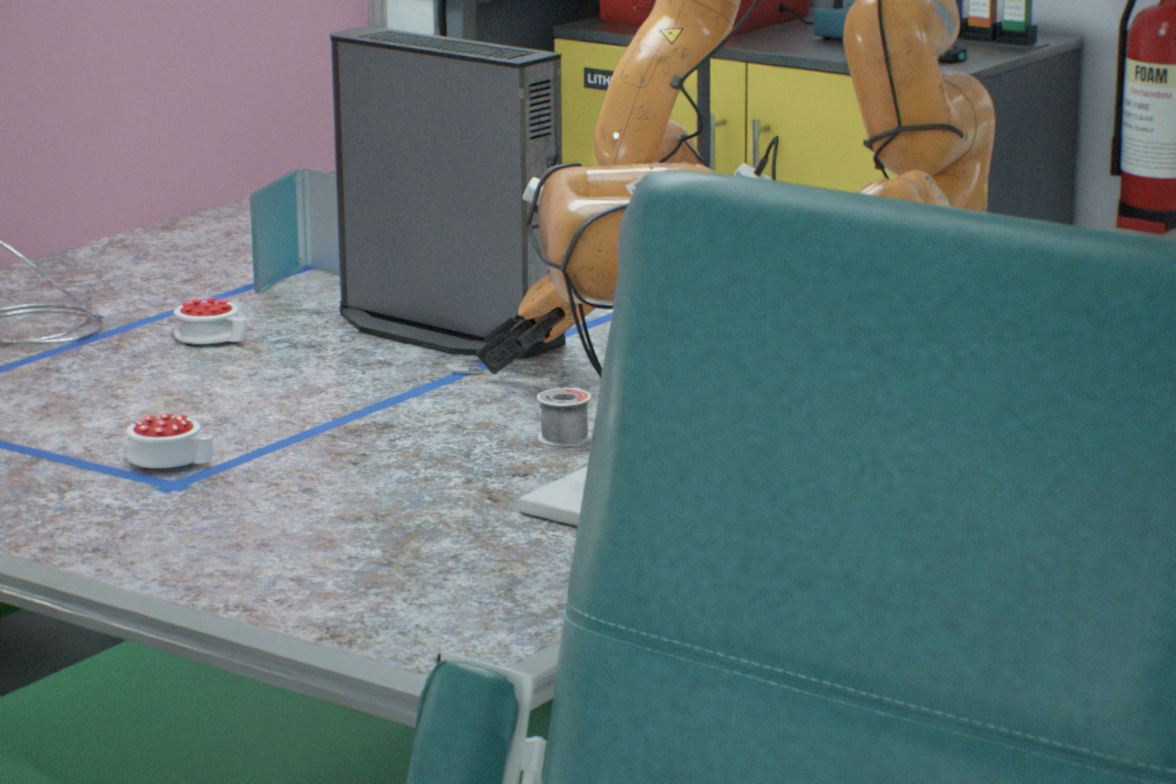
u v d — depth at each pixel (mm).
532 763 1852
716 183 1676
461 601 2415
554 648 2325
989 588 1526
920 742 1549
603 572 1682
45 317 3283
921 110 2840
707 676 1632
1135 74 4838
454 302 3144
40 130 3514
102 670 3644
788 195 1646
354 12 3965
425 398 2966
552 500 2612
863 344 1575
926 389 1550
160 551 2540
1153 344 1480
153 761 3377
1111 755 1489
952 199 2938
